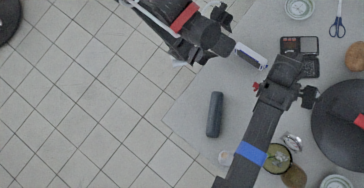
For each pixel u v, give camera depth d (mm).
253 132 604
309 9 1028
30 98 2041
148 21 864
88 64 2018
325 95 941
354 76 976
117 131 1902
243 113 1011
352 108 889
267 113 625
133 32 2008
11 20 2142
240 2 1927
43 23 2131
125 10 2047
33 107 2026
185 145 1819
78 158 1911
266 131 605
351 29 1005
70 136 1946
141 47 1979
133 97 1926
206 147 1010
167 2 600
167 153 1827
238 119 1010
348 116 887
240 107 1016
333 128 911
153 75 1931
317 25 1025
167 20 629
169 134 1846
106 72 1987
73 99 1990
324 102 935
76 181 1886
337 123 910
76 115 1966
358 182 919
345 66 986
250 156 577
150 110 1893
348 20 1011
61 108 1992
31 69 2080
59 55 2065
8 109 2053
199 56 767
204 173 1772
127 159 1860
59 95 2011
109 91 1959
